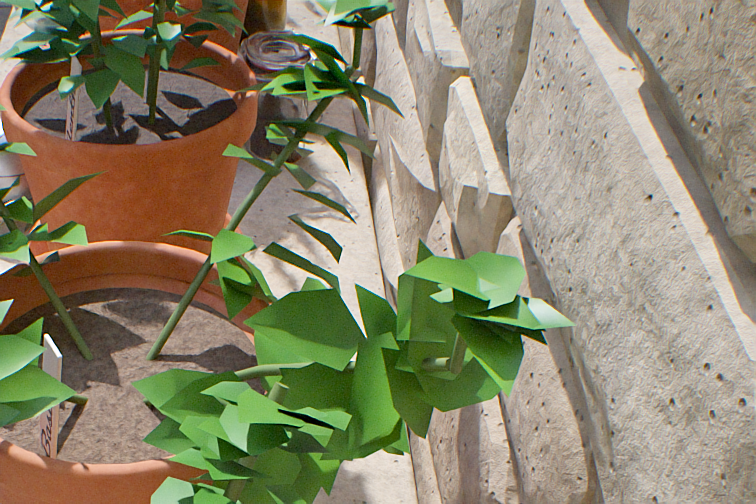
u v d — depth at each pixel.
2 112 0.645
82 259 0.552
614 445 0.327
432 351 0.363
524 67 0.469
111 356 0.528
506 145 0.516
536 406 0.435
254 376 0.433
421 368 0.360
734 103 0.242
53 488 0.459
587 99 0.355
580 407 0.402
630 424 0.318
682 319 0.282
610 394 0.332
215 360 0.527
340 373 0.394
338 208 0.532
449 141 0.564
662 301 0.293
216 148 0.635
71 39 0.597
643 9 0.305
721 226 0.283
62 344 0.533
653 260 0.301
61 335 0.537
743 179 0.243
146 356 0.528
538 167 0.408
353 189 0.853
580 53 0.366
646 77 0.336
